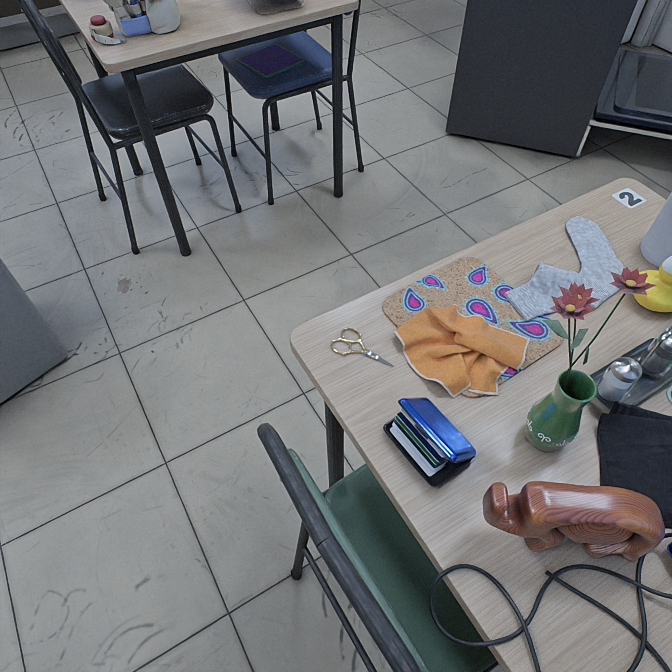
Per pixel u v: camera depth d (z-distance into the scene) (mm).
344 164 2369
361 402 770
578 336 609
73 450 1540
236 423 1589
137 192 2260
